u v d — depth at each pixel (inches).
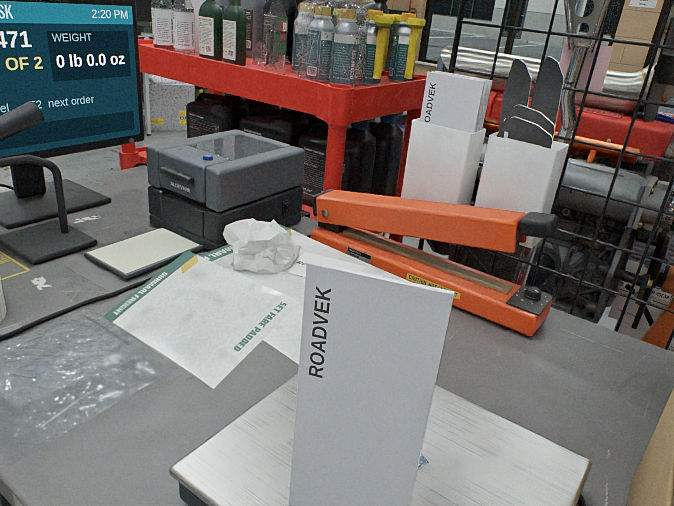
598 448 25.71
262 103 71.07
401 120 150.71
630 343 34.27
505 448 22.54
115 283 35.04
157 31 64.94
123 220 43.84
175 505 20.88
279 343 27.76
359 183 59.23
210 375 26.68
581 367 31.46
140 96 48.53
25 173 44.35
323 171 60.02
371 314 15.15
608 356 32.73
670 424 19.52
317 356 16.23
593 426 27.05
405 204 36.88
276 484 19.88
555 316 36.43
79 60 43.04
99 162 165.00
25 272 35.24
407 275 37.13
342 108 50.60
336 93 50.05
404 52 59.15
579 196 44.72
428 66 217.44
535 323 32.92
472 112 35.79
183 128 205.82
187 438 23.94
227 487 19.57
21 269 35.53
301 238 38.32
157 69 65.24
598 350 33.22
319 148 59.40
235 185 38.42
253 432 22.06
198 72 61.41
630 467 24.81
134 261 36.89
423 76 63.67
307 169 61.27
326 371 16.35
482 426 23.58
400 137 62.87
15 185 44.25
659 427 21.72
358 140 57.21
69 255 37.81
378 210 37.48
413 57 56.63
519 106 32.86
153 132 200.91
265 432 22.12
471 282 35.78
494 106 53.29
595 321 53.27
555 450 22.70
